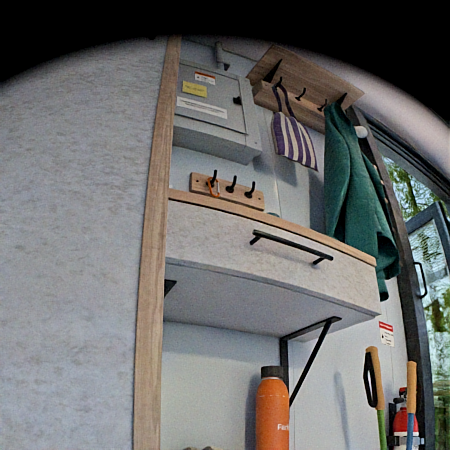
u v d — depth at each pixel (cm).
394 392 100.8
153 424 23.5
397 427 93.9
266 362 83.0
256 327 77.0
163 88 23.4
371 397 77.5
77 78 20.3
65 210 21.2
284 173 87.7
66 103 20.3
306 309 64.0
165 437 74.1
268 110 87.5
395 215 99.2
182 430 75.4
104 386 22.6
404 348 103.9
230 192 78.1
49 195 20.7
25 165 19.7
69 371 21.7
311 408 87.8
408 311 101.4
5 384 20.2
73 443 21.9
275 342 84.0
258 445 75.8
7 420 20.3
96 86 21.1
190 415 76.1
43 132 19.9
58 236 21.1
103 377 22.5
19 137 19.2
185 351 75.7
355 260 60.1
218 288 56.8
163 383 73.9
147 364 23.3
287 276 53.5
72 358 21.8
